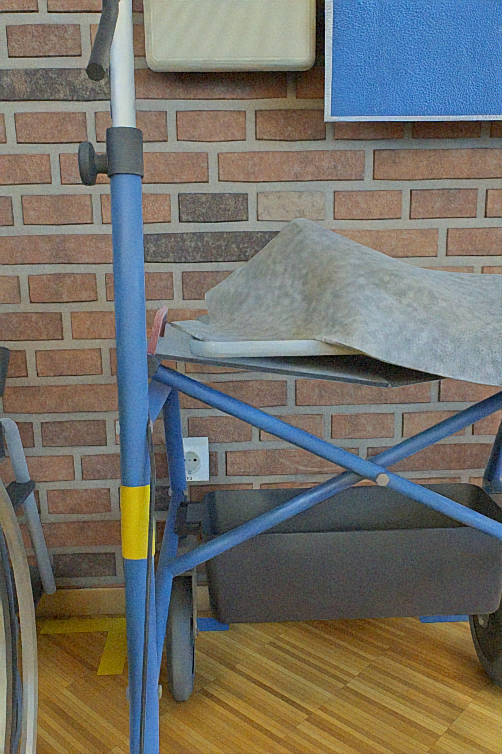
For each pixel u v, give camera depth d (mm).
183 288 1128
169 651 937
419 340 656
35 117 1060
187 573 992
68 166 1079
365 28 971
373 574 864
